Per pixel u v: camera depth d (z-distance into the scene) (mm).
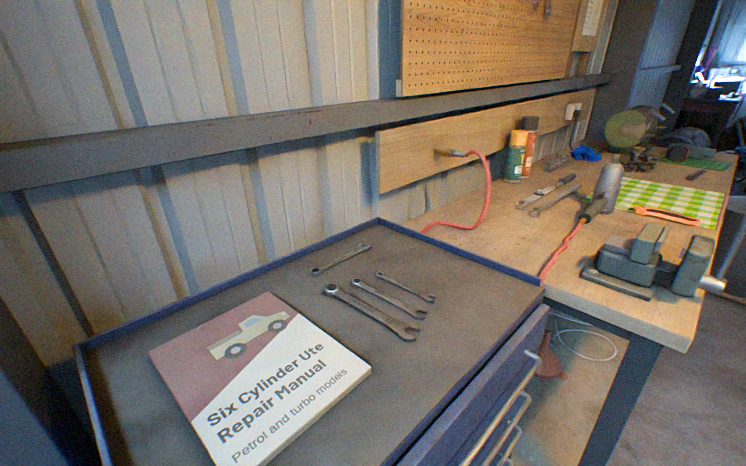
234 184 737
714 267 2148
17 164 450
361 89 900
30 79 482
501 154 1592
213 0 629
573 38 1612
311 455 387
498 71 1174
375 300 639
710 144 4046
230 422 412
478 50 1055
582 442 1149
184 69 608
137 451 396
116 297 645
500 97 1285
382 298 639
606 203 1058
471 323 576
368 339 548
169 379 472
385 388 465
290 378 468
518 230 1000
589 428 1191
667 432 1362
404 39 828
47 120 506
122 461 386
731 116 5570
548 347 1532
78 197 559
